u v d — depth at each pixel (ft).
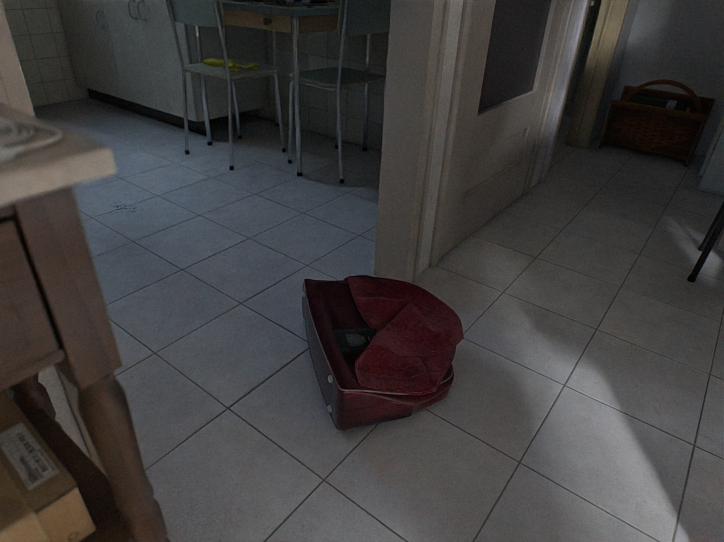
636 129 9.469
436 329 4.118
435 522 3.116
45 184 1.022
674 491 3.357
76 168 1.061
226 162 8.518
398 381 3.703
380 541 3.000
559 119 7.714
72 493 1.654
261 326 4.732
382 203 5.087
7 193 0.971
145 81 9.894
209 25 7.254
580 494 3.318
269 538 2.991
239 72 7.816
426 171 4.795
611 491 3.344
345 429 3.649
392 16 4.188
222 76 7.619
